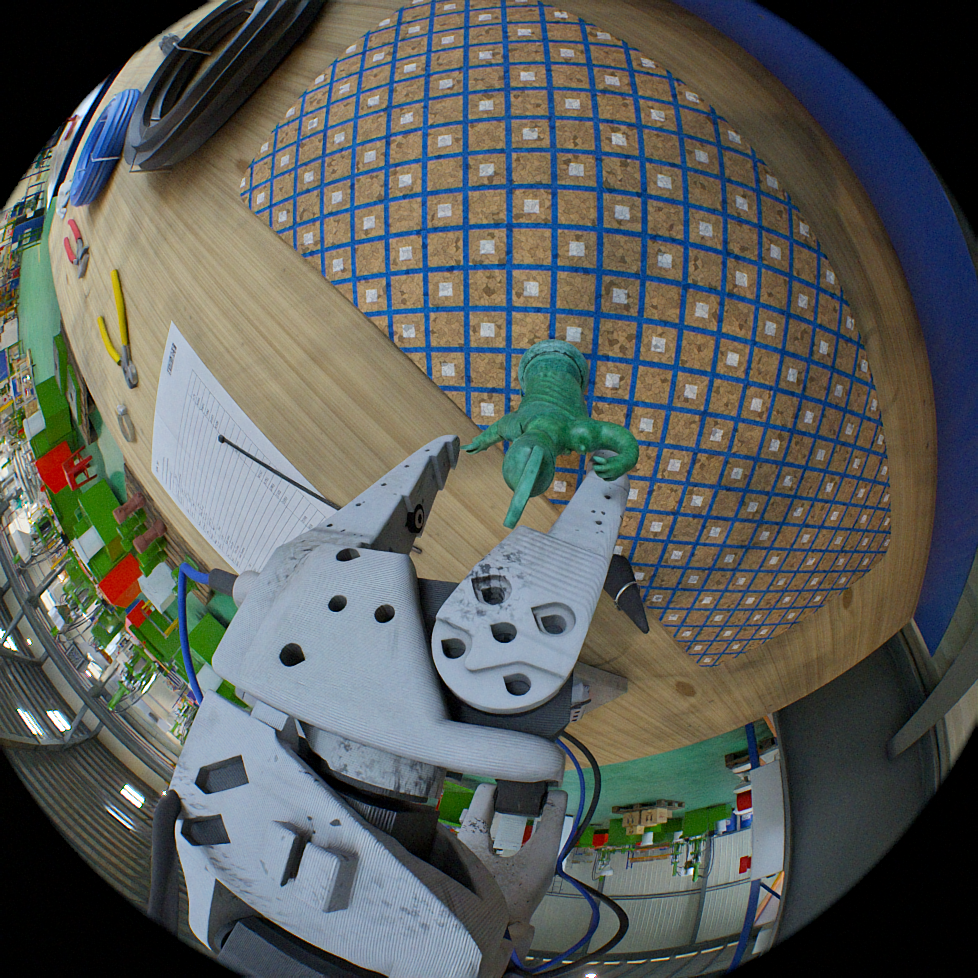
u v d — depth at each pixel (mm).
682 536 189
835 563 166
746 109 58
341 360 185
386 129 108
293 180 128
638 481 179
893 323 82
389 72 85
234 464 252
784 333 118
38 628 3793
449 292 152
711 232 107
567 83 81
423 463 101
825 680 241
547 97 88
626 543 200
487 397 175
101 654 7160
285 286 167
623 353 149
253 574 69
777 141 62
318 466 229
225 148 113
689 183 97
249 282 169
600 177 108
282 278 165
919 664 217
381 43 70
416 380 182
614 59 64
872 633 189
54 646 4272
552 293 143
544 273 139
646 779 2738
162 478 307
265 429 224
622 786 2986
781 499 159
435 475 110
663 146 90
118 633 4728
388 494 90
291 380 199
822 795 257
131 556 2463
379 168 122
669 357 143
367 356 181
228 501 281
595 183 110
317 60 75
